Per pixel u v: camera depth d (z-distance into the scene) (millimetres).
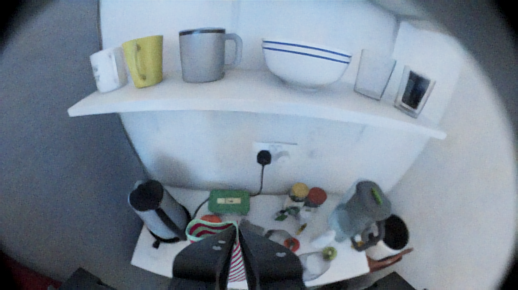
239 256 133
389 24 238
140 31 265
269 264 54
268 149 513
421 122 217
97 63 181
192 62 214
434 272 237
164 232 407
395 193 676
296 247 444
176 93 200
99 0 155
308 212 529
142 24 253
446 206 326
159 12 242
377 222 341
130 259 395
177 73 313
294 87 240
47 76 112
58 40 101
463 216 221
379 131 466
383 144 505
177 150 533
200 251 61
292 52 173
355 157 549
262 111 197
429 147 475
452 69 252
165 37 289
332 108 191
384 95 331
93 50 231
